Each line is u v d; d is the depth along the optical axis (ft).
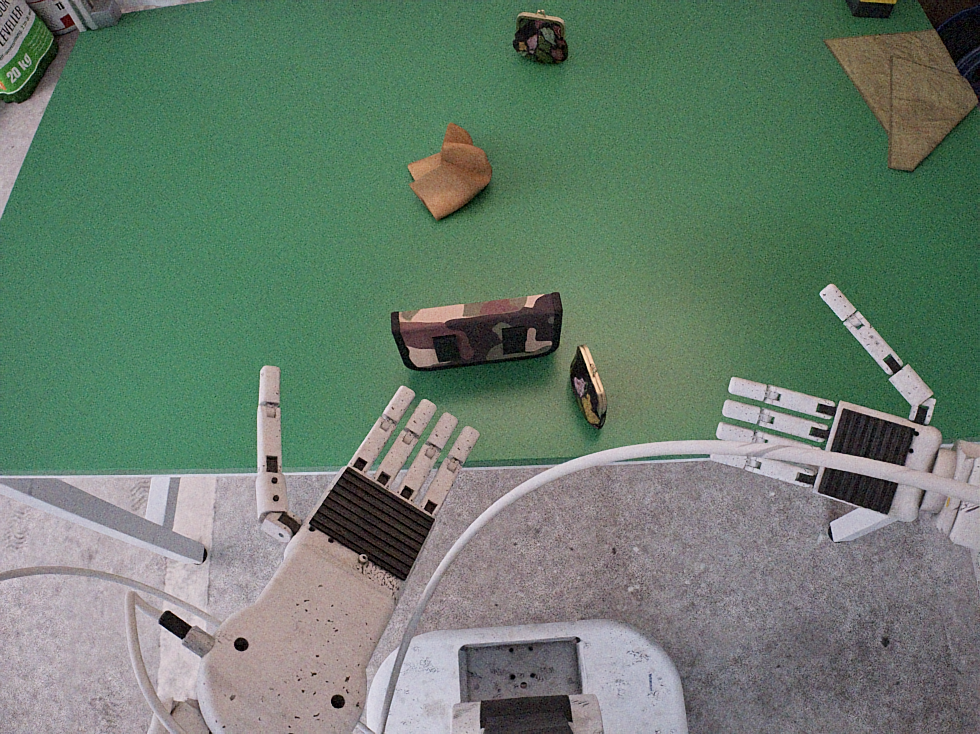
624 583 4.759
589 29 3.432
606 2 3.529
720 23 3.434
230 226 2.958
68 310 2.807
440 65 3.348
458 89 3.265
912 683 4.345
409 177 3.031
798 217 2.864
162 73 3.446
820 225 2.843
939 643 4.446
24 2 6.979
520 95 3.231
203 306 2.782
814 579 4.701
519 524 4.973
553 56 3.255
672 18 3.458
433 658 3.452
